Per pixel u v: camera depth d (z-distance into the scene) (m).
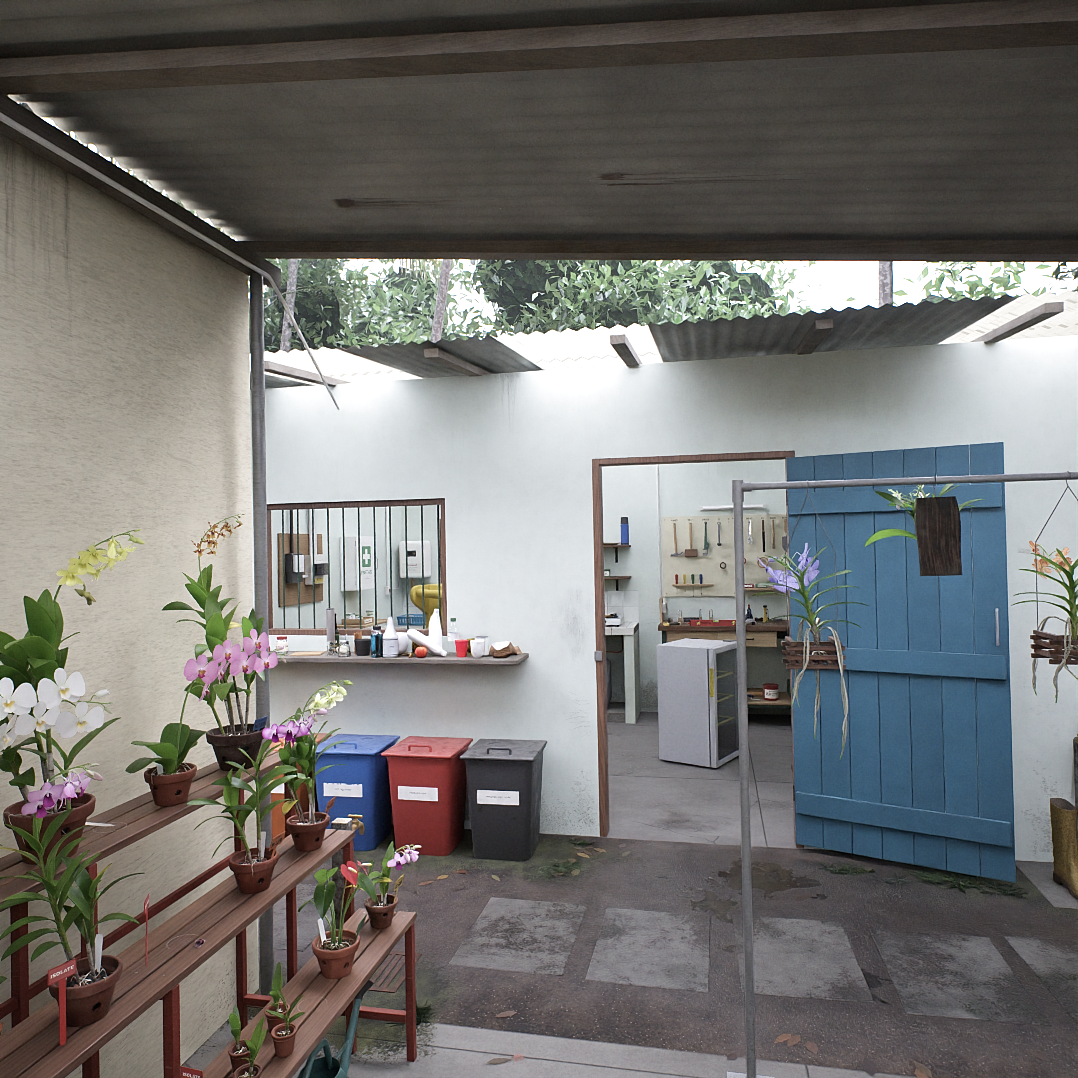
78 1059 1.471
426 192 2.418
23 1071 1.434
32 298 2.035
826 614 4.096
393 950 3.221
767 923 3.379
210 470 2.744
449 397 4.632
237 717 2.866
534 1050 2.566
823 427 4.198
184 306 2.627
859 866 3.953
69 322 2.151
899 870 3.897
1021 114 1.741
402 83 1.802
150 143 2.249
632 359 4.180
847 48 1.457
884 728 3.949
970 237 2.441
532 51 1.541
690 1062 2.492
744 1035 2.622
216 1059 1.846
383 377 5.062
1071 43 1.396
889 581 3.937
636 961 3.093
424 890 3.776
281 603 5.859
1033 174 2.008
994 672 3.681
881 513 3.957
